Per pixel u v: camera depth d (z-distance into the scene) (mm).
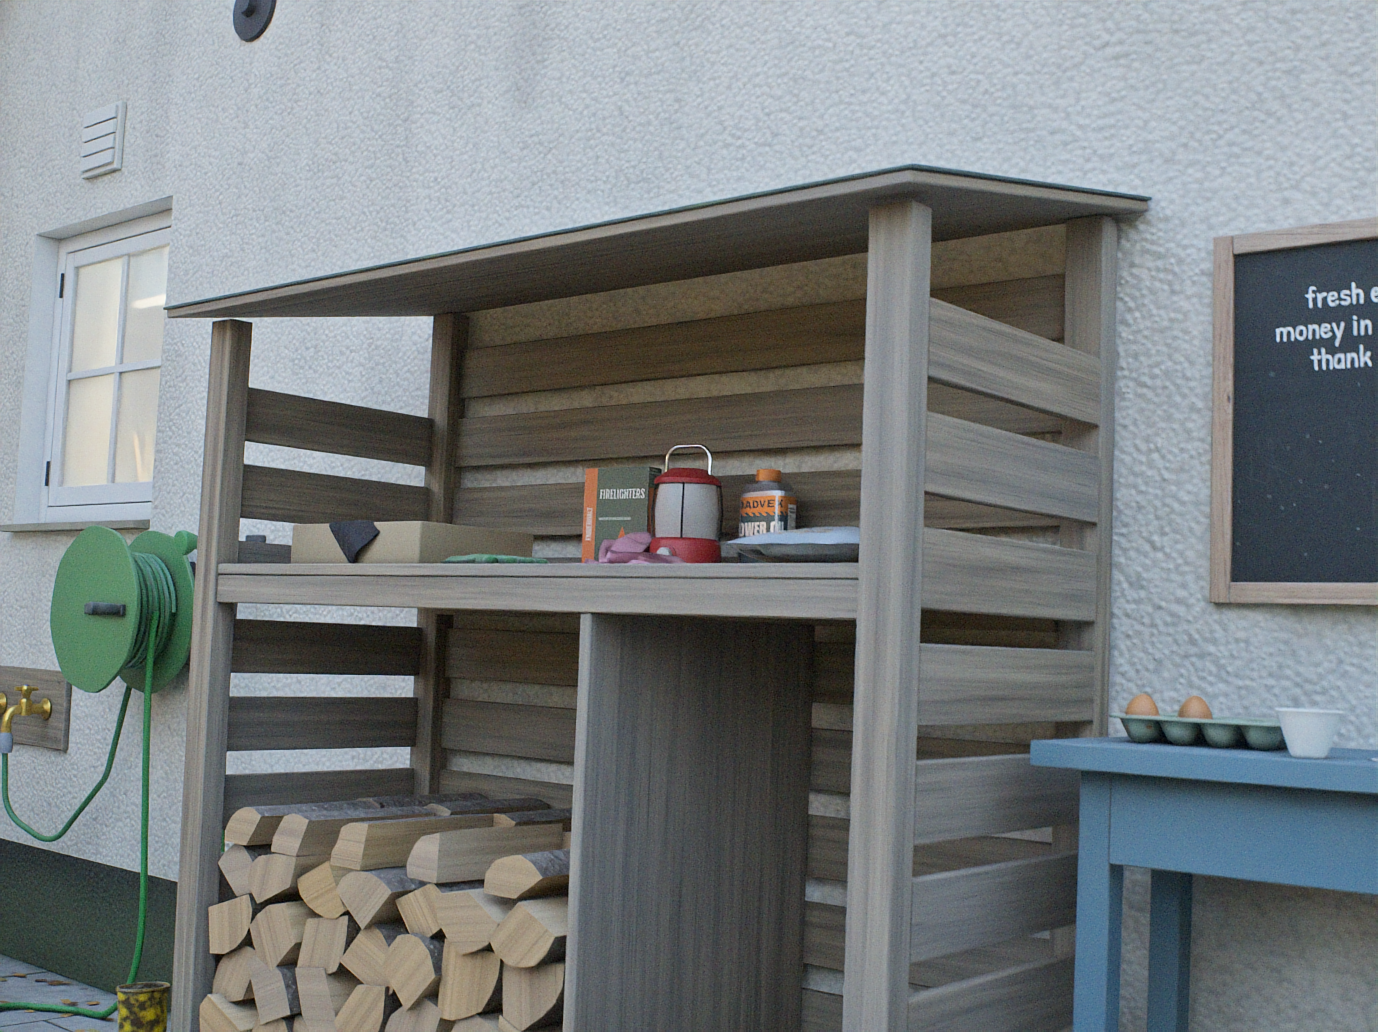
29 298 4364
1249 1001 2062
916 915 1820
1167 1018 2024
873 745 1811
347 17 3522
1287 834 1739
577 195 3000
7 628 4283
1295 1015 2022
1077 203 2087
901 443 1822
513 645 2951
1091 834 1891
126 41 4148
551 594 2170
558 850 2244
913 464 1831
